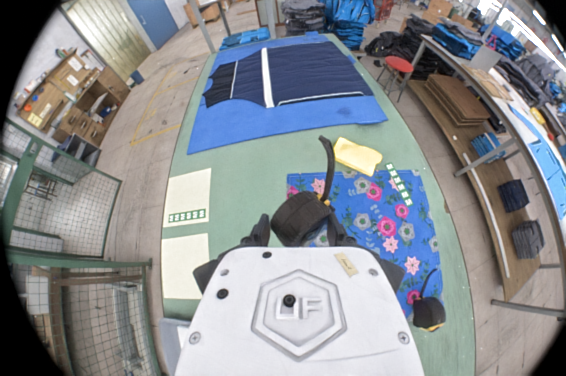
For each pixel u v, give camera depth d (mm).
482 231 918
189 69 2165
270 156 405
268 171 388
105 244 1008
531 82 557
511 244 697
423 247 293
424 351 202
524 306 382
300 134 427
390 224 320
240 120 459
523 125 512
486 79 668
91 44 1196
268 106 470
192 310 268
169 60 2596
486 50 546
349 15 1277
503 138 1285
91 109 1452
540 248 495
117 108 2003
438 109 1251
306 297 59
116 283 862
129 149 1524
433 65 1397
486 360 458
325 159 392
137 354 655
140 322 755
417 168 369
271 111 464
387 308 51
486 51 553
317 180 370
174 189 386
